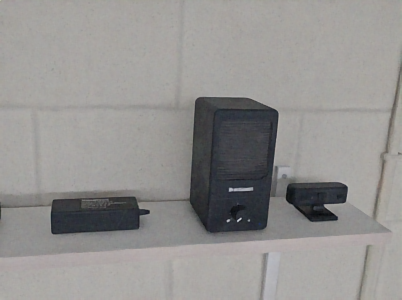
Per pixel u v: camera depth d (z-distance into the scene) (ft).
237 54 2.136
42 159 2.057
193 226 1.949
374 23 2.260
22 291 2.224
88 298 2.324
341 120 2.379
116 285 2.341
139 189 2.215
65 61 1.958
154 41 2.025
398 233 2.699
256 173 1.868
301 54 2.214
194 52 2.083
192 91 2.135
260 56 2.166
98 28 1.951
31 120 2.005
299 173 2.412
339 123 2.381
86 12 1.921
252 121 1.795
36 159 2.063
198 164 1.975
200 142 1.935
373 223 2.089
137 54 2.023
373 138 2.460
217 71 2.136
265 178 1.859
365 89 2.358
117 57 2.006
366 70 2.327
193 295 2.474
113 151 2.127
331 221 2.085
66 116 2.027
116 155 2.136
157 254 1.752
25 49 1.905
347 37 2.247
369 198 2.573
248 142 1.794
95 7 1.924
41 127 2.015
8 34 1.873
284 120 2.296
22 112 1.979
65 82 1.983
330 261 2.636
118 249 1.712
